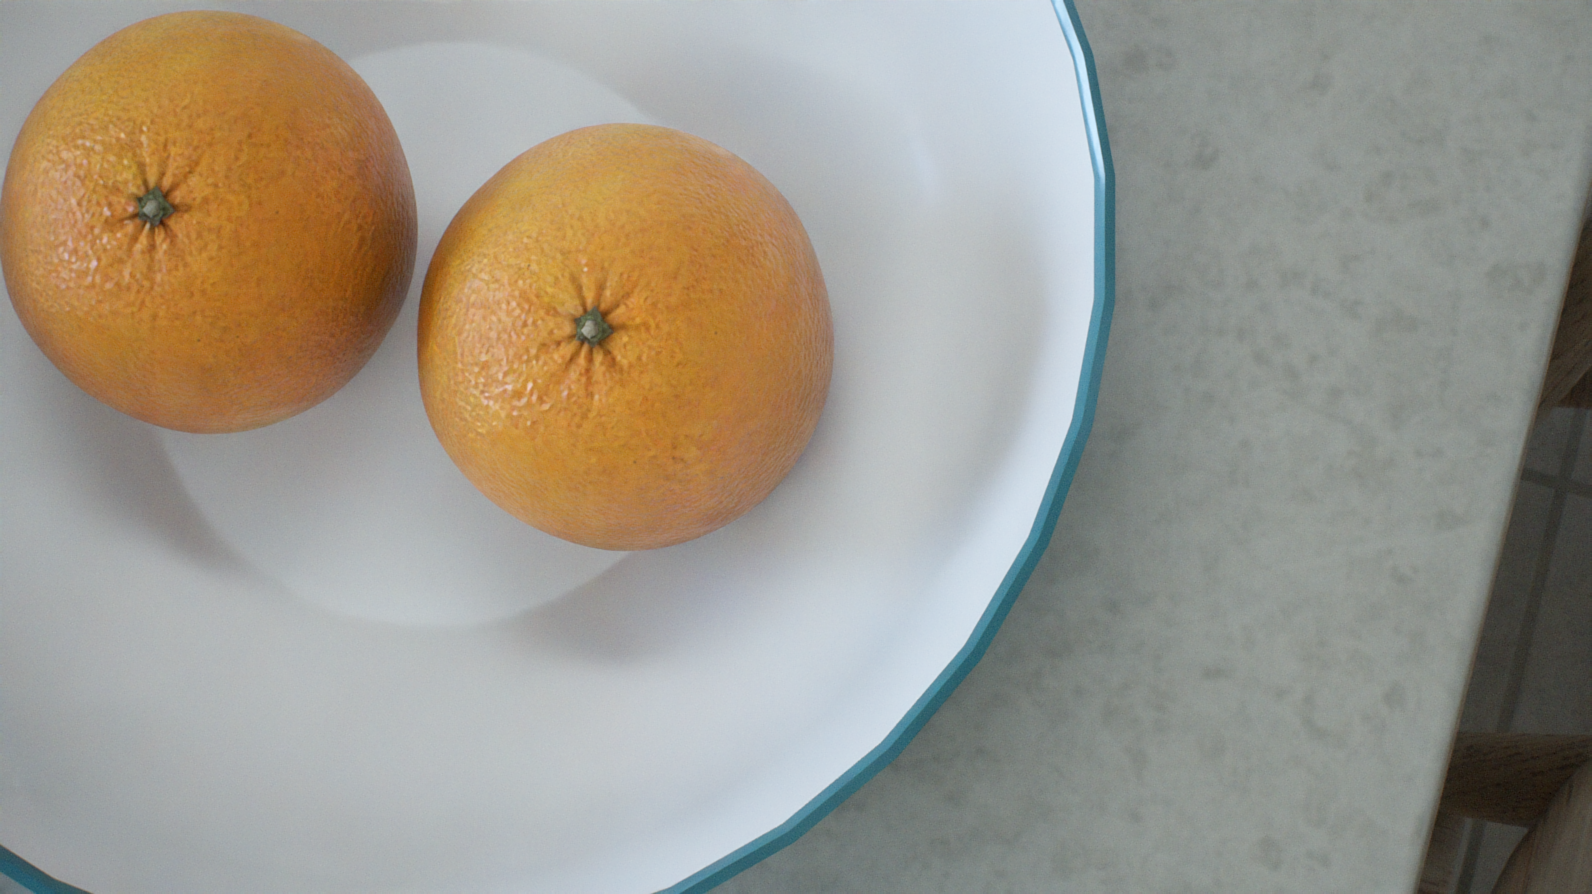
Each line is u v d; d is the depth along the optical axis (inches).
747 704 28.30
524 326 26.98
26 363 29.49
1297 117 30.30
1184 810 29.10
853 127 29.51
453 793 28.38
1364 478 29.63
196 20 28.04
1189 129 30.31
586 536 27.83
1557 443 66.31
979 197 28.78
